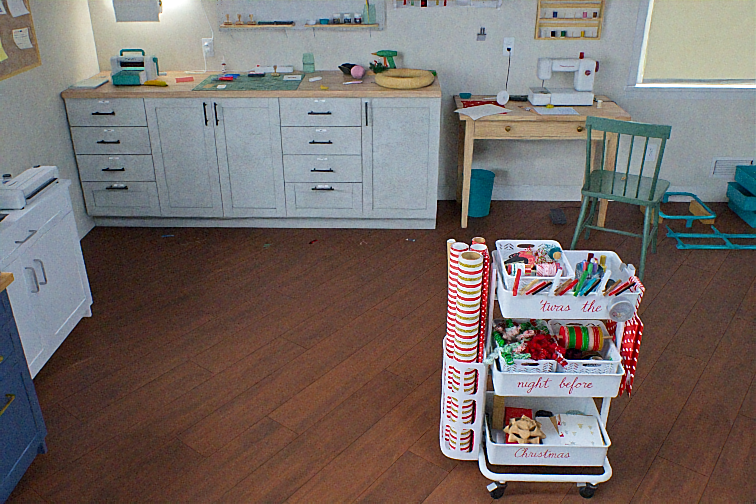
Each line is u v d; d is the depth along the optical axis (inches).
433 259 152.96
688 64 167.26
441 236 164.30
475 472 93.02
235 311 132.88
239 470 93.73
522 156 180.67
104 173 162.33
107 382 112.22
